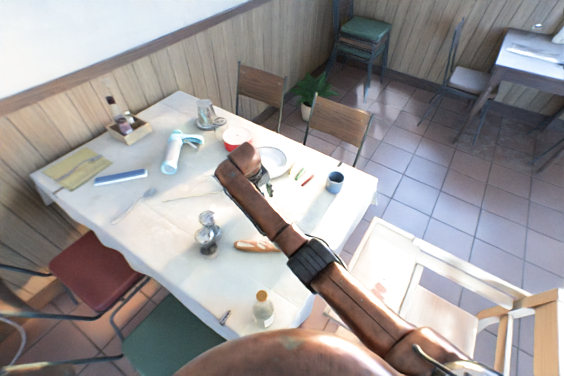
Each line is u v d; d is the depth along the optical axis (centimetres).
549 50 213.8
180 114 146.1
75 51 114.3
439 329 101.0
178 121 142.3
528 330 155.6
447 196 215.7
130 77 138.0
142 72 142.1
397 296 90.7
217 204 109.6
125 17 124.3
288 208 109.7
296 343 32.5
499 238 192.9
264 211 71.2
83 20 112.2
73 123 125.4
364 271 95.8
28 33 100.8
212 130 138.6
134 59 133.6
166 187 114.2
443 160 241.9
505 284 92.5
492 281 94.2
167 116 144.6
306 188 116.7
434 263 100.2
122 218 103.8
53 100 115.4
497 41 256.6
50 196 123.1
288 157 128.2
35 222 130.7
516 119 285.3
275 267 93.8
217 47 177.2
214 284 89.3
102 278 118.4
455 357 37.4
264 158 125.1
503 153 250.8
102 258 124.1
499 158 246.2
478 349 148.3
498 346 90.0
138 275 121.5
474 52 270.0
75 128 127.0
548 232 197.8
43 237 136.9
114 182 114.6
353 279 54.2
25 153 115.5
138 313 152.9
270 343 32.5
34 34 102.2
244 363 30.6
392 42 303.1
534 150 255.1
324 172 123.0
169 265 92.8
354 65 341.3
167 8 138.5
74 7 108.2
